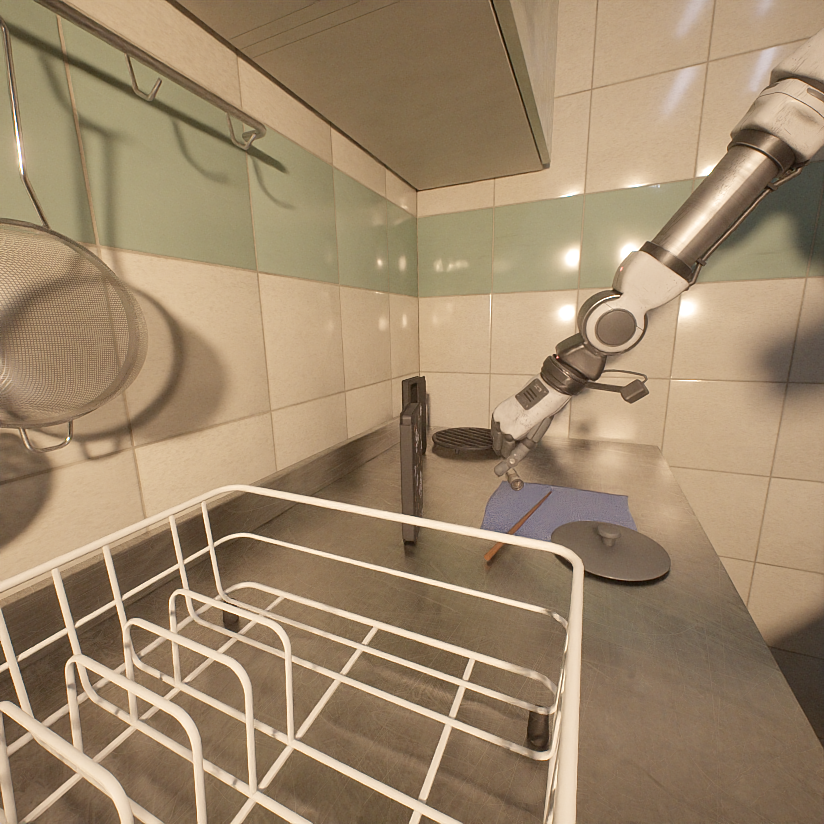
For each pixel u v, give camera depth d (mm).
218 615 381
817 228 726
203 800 182
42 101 330
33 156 327
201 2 417
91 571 363
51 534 356
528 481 697
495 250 959
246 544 507
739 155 395
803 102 356
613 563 439
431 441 955
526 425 537
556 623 363
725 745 256
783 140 373
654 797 228
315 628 331
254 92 527
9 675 314
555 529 520
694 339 834
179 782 240
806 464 800
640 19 767
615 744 257
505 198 928
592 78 817
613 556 451
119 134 384
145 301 417
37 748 261
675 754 251
